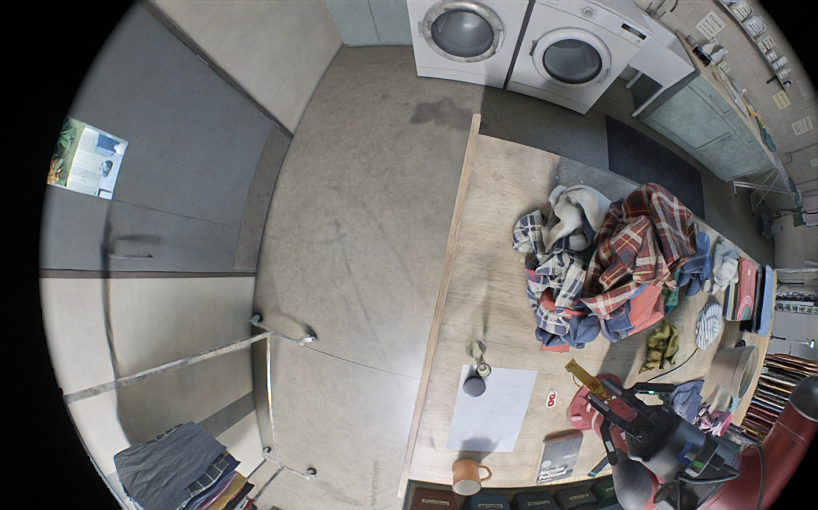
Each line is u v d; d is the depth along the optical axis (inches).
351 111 58.89
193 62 15.78
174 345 27.11
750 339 21.82
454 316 22.39
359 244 57.40
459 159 58.17
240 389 49.28
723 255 20.45
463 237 22.66
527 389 22.06
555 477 20.55
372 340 56.52
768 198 52.51
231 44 21.97
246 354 53.78
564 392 22.03
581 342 16.85
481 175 22.89
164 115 15.82
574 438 20.80
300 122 58.90
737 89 22.24
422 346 56.47
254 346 56.33
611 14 21.75
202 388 33.88
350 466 54.83
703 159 54.26
